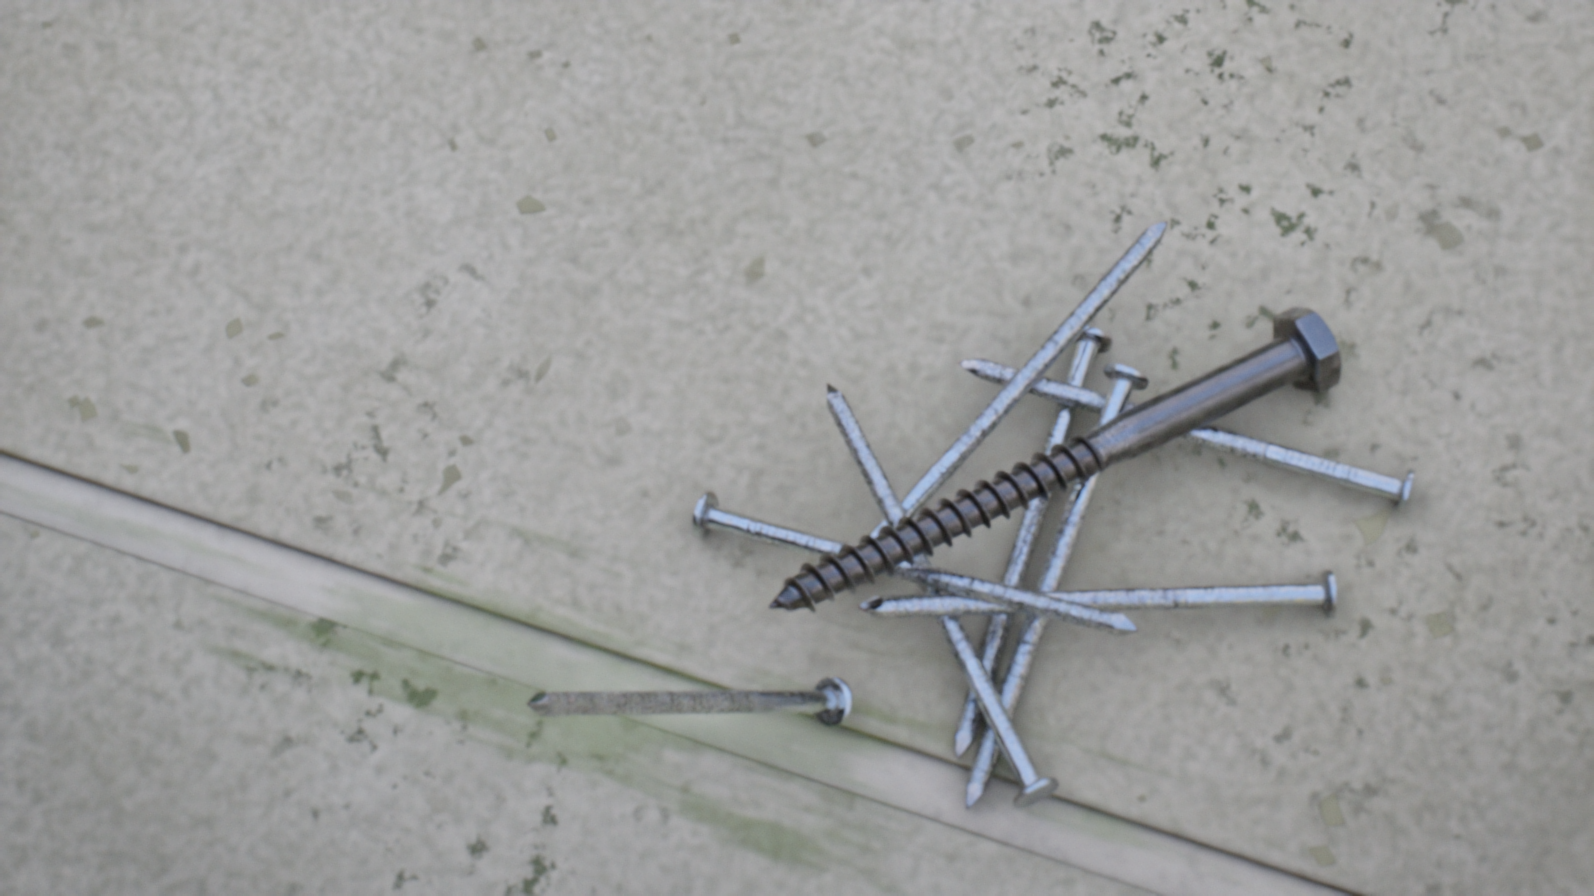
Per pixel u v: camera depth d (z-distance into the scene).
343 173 0.719
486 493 0.686
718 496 0.684
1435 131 0.714
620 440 0.690
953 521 0.657
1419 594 0.669
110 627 0.675
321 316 0.704
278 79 0.729
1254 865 0.649
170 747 0.664
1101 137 0.716
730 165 0.716
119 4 0.739
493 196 0.715
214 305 0.706
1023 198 0.711
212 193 0.718
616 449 0.689
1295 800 0.652
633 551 0.679
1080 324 0.683
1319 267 0.701
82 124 0.726
